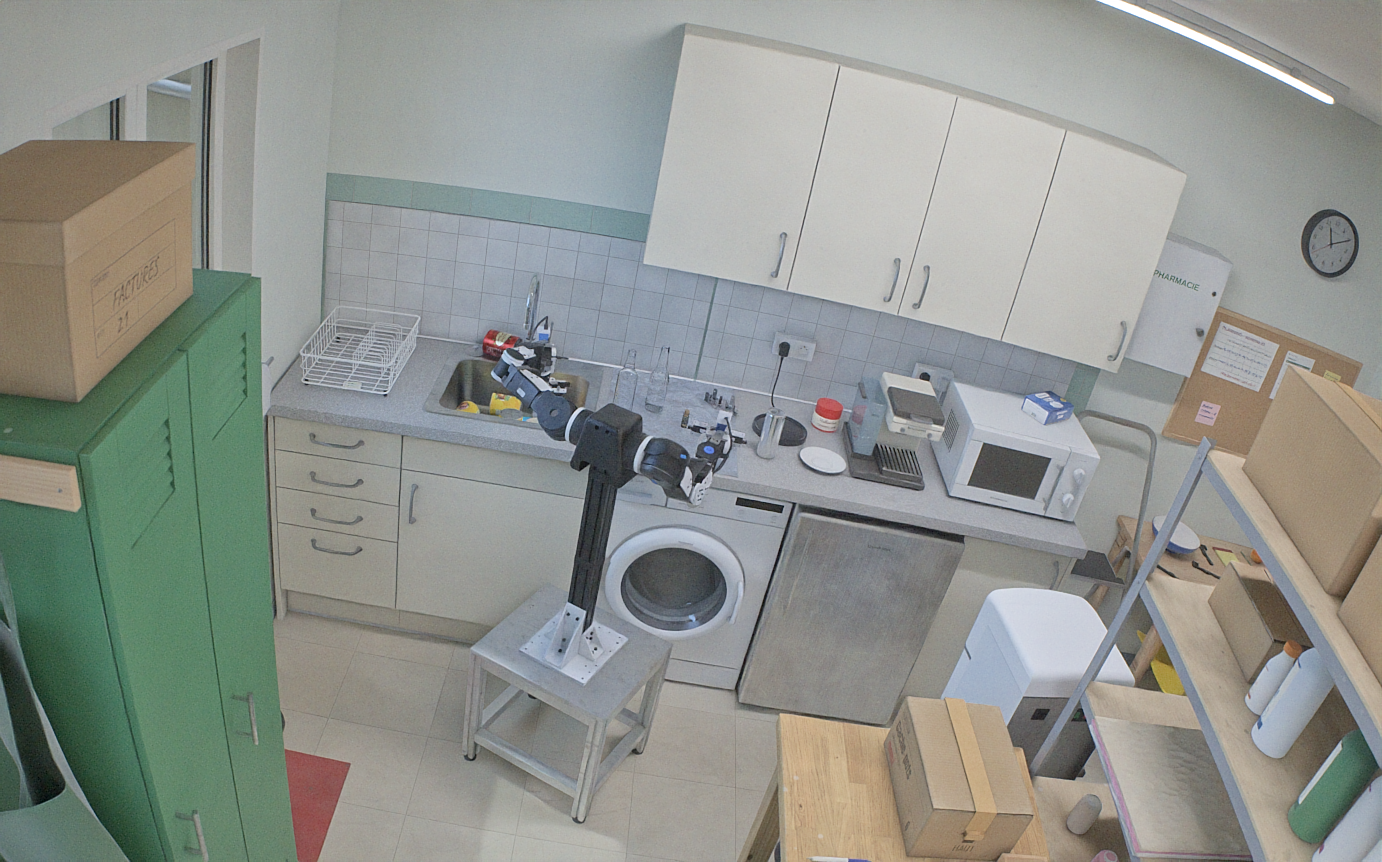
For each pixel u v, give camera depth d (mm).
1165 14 1656
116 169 1231
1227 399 3270
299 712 3247
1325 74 1622
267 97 2454
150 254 1325
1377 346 3030
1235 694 1624
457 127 3024
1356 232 2745
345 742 3179
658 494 3150
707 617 3391
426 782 3105
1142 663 3341
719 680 3597
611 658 2976
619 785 3215
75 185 1167
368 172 3134
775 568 3280
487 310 3405
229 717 1859
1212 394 3268
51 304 1124
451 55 2875
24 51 1321
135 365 1309
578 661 2931
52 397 1208
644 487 3140
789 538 3130
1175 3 1631
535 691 2868
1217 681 1647
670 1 2720
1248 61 1674
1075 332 2894
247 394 1664
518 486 3147
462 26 2814
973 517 3070
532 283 3113
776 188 2747
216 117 2373
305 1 2497
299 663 3424
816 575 3174
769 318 3331
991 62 2707
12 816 1406
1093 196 2621
